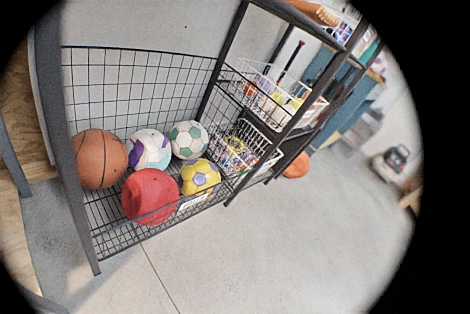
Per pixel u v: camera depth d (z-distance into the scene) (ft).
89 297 1.948
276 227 3.575
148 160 2.550
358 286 3.234
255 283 2.716
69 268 2.062
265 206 3.846
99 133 2.105
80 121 2.307
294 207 4.126
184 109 3.164
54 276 1.943
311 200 4.505
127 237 2.561
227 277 2.650
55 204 2.484
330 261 3.444
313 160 5.915
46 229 2.235
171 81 2.685
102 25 1.672
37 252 2.026
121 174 2.292
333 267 3.368
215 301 2.381
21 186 2.195
